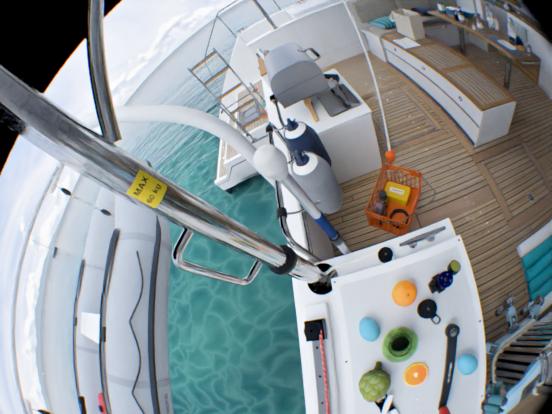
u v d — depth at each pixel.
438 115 1.385
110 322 0.830
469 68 0.873
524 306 0.500
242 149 1.119
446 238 0.516
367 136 1.277
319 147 1.061
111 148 0.168
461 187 1.113
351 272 0.664
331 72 1.461
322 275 0.623
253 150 1.159
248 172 3.423
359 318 0.548
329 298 0.668
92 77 0.128
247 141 1.115
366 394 0.367
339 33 2.075
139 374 0.722
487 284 0.784
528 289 0.504
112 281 0.951
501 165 0.904
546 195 0.524
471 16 0.577
